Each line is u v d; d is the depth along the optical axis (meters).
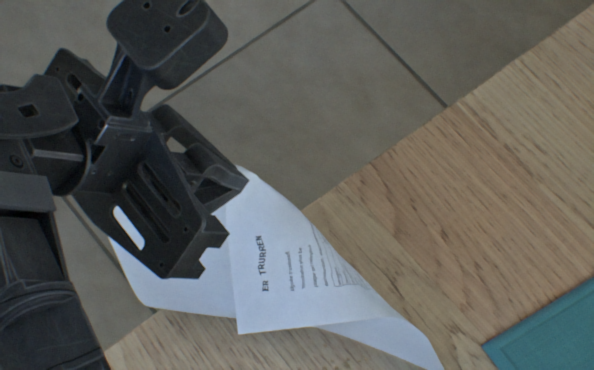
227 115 2.247
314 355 1.246
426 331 1.246
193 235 0.886
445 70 2.245
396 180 1.309
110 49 2.318
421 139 1.325
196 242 0.890
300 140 2.216
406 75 2.248
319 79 2.259
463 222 1.286
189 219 0.888
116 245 1.145
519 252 1.269
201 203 0.975
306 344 1.251
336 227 1.295
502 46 2.254
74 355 0.782
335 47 2.281
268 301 1.028
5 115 0.843
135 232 1.127
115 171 0.913
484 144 1.317
